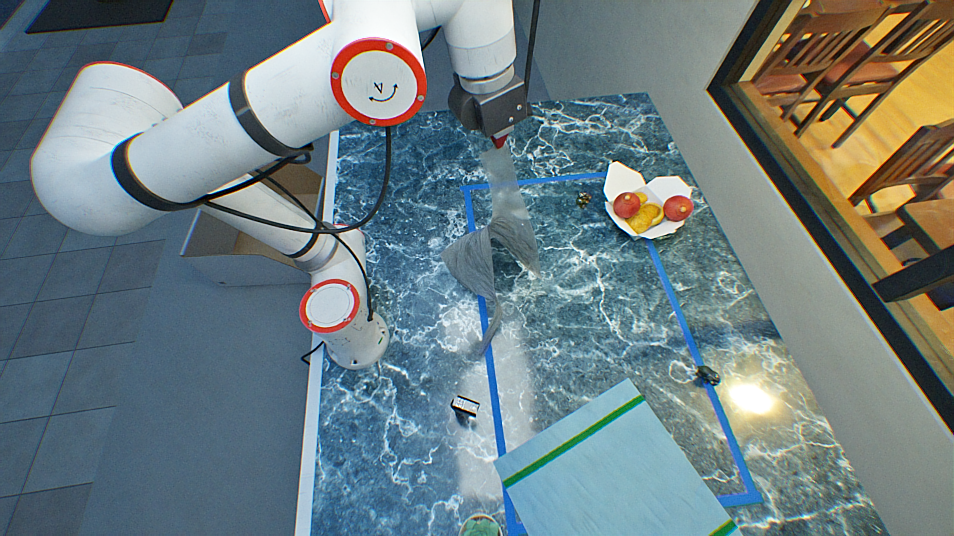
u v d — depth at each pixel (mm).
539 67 2771
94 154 415
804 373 967
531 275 1004
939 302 1361
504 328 932
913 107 2542
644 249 1040
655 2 1356
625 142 1244
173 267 1992
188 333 1811
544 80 2698
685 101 1271
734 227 1133
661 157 1209
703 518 735
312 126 344
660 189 1088
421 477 775
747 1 985
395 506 751
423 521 738
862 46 2112
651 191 1099
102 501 1474
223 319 1844
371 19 293
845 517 734
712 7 1103
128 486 1499
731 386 858
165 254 2033
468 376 875
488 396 853
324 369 887
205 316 1853
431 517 741
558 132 1271
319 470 784
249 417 1621
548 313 950
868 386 819
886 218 1537
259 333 1807
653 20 1382
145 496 1481
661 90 1391
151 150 357
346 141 1261
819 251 892
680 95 1292
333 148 1250
